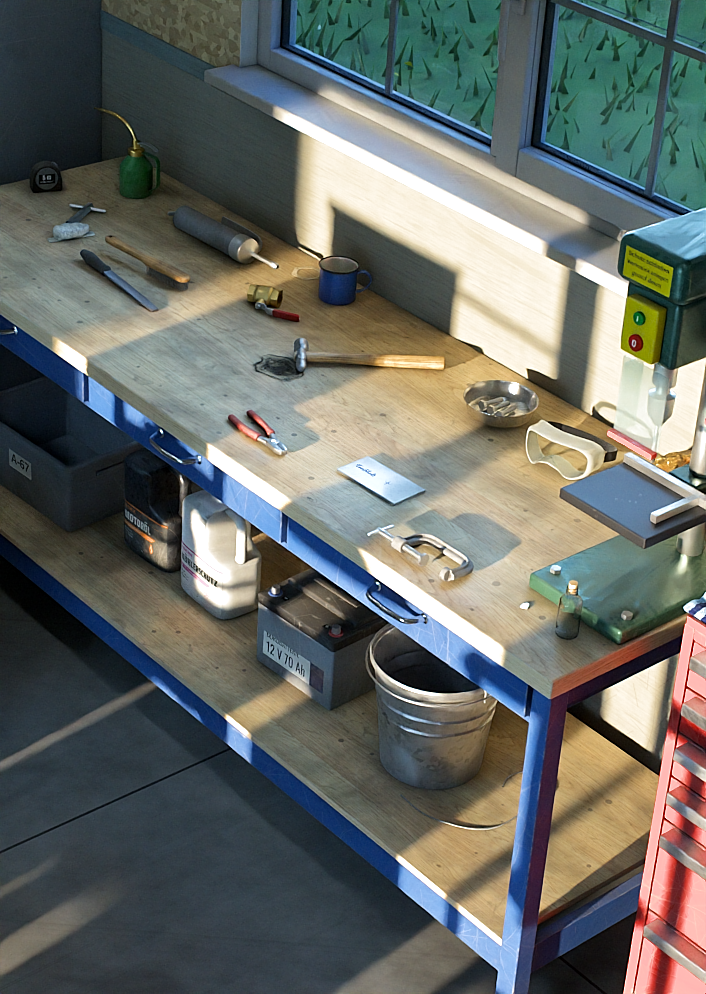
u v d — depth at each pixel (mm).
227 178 4912
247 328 4412
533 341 4256
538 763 3585
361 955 4120
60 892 4217
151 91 5048
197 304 4494
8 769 4538
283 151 4714
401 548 3684
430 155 4369
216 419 4068
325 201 4650
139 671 4876
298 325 4440
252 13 4705
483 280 4319
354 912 4224
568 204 4127
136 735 4670
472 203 4166
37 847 4329
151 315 4434
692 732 3536
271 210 4815
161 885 4255
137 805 4464
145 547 4801
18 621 5016
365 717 4372
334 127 4469
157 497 4737
